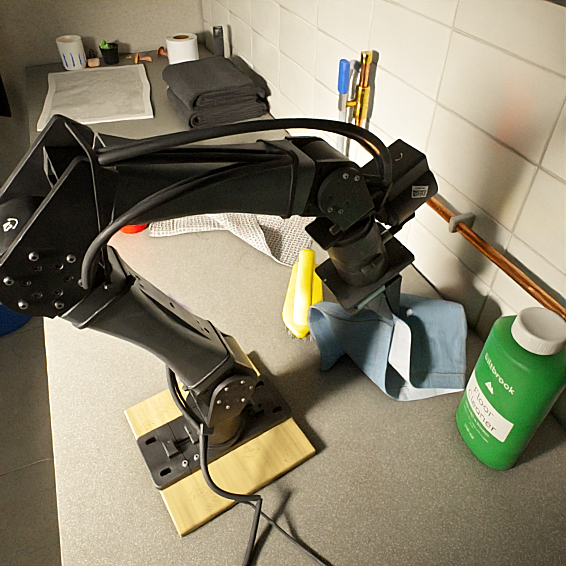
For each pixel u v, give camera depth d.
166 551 0.538
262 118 1.356
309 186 0.423
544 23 0.536
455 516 0.564
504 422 0.549
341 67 0.820
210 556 0.534
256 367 0.723
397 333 0.661
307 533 0.551
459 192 0.738
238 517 0.564
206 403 0.537
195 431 0.591
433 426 0.650
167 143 0.299
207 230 0.967
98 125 1.326
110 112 1.374
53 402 0.679
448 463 0.612
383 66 0.833
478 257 0.733
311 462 0.613
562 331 0.489
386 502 0.576
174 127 1.316
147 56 1.683
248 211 0.407
